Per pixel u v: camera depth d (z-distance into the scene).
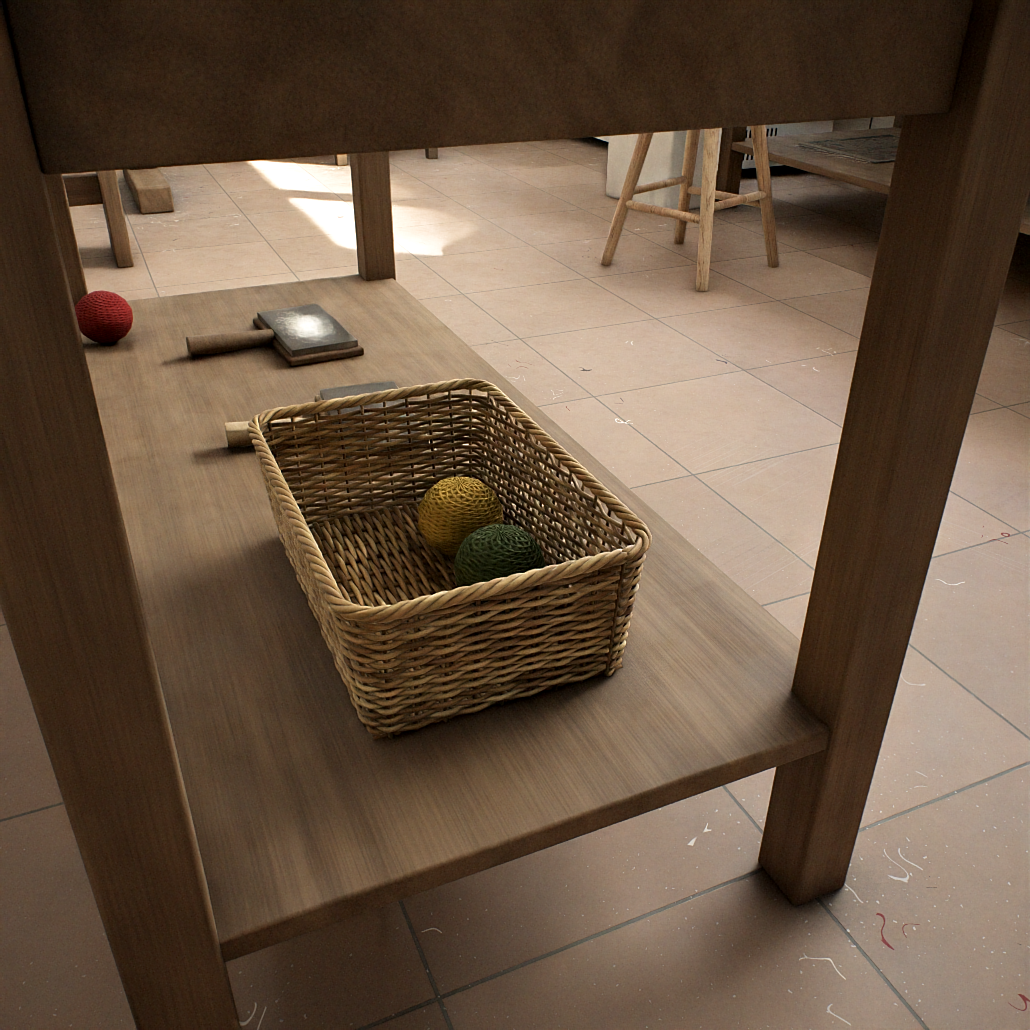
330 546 0.934
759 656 0.800
